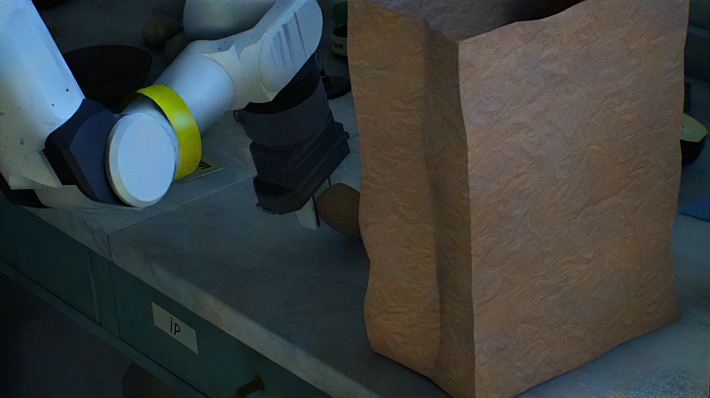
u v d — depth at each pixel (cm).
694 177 201.2
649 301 171.3
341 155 186.1
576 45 153.7
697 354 168.5
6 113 144.8
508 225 155.9
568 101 155.2
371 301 169.8
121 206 152.4
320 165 183.5
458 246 156.4
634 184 163.6
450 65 147.8
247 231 197.0
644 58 159.1
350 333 176.3
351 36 158.1
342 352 173.2
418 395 165.6
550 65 152.8
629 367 167.3
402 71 156.1
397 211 162.7
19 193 152.7
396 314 169.1
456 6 165.2
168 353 203.0
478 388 160.9
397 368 170.0
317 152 182.9
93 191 148.2
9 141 146.3
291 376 182.9
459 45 145.8
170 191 207.3
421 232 162.2
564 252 160.9
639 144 161.7
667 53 160.8
